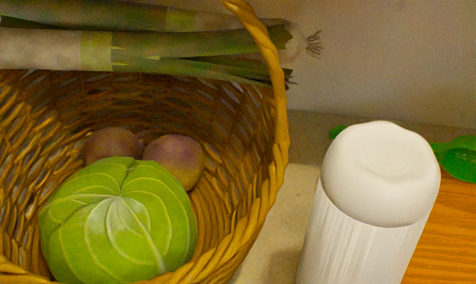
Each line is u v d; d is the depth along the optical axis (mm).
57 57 556
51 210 538
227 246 468
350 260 406
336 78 778
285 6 715
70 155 691
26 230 641
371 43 743
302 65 768
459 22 719
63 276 530
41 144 657
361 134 398
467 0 700
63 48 554
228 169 673
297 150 756
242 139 652
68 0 576
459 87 779
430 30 727
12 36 554
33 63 560
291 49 597
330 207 394
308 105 808
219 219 664
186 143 652
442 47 742
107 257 518
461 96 787
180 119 713
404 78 773
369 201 371
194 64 562
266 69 591
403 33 732
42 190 662
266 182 514
